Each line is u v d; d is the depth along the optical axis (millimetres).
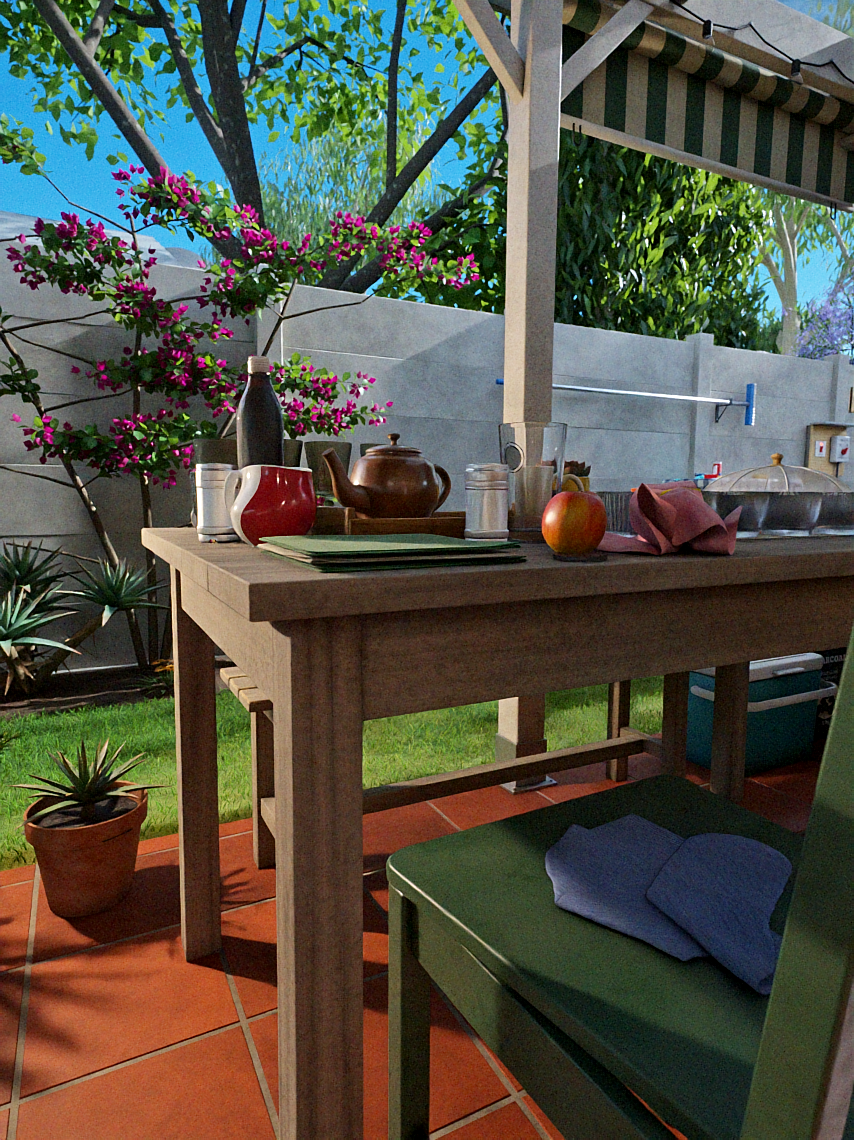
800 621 827
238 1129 895
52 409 2963
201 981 1160
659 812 792
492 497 811
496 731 2351
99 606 3203
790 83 2257
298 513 766
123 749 2200
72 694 2788
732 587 767
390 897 687
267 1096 945
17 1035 1050
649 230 6880
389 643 579
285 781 563
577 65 1811
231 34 5982
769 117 2318
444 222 8445
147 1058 1008
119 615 3246
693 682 2081
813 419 5407
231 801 1831
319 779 553
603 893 620
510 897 624
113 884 1353
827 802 306
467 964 585
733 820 775
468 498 825
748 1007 494
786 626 816
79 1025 1067
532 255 1770
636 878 651
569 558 636
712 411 4898
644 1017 484
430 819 1732
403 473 1000
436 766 2071
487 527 815
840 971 306
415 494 1006
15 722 2458
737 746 1822
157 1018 1080
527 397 1805
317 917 564
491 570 564
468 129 10548
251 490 764
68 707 2629
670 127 2130
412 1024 683
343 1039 586
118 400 3159
